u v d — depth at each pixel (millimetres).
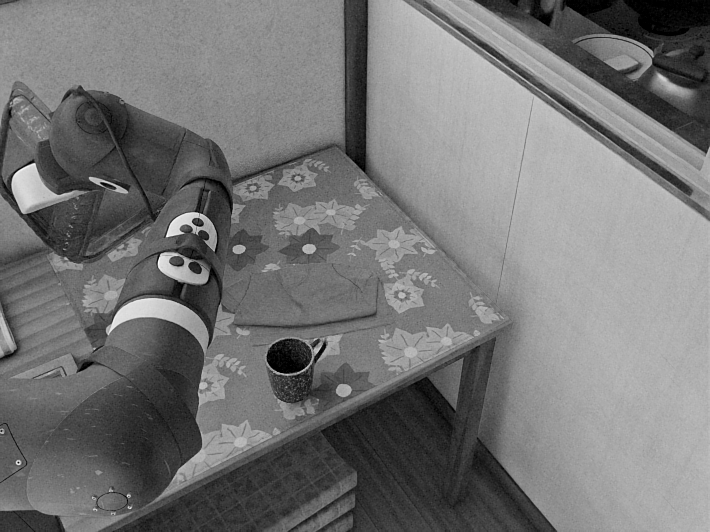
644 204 1253
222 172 902
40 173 976
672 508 1481
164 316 703
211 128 1742
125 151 894
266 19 1650
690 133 1281
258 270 1645
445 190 1760
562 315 1554
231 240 1708
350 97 1885
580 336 1529
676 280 1255
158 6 1507
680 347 1303
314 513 1861
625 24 2019
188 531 1760
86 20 1450
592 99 1329
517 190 1529
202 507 1801
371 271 1642
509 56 1444
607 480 1634
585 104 1328
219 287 793
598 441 1609
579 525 1800
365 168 2064
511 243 1614
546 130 1390
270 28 1668
